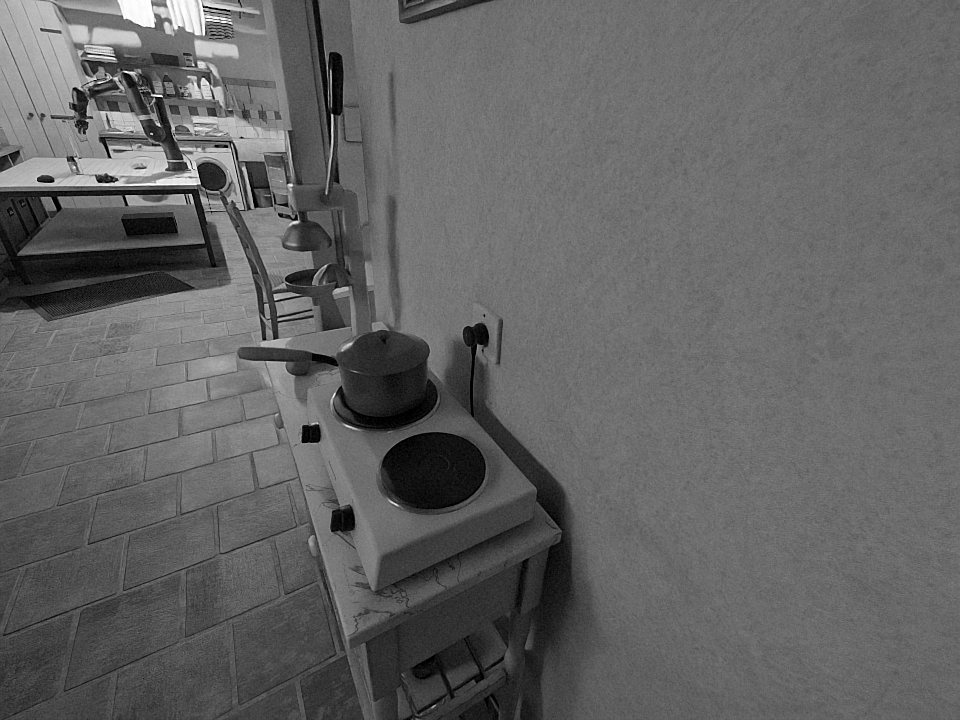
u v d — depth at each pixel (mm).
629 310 463
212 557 1530
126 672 1226
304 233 905
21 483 1782
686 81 362
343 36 1759
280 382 939
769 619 400
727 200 352
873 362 294
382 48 869
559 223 529
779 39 302
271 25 1726
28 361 2554
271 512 1702
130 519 1652
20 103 4740
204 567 1497
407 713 761
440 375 973
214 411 2230
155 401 2280
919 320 271
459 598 616
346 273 1003
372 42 906
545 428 650
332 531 583
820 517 343
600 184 461
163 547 1556
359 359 687
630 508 527
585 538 621
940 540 285
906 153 261
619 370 494
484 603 658
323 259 2123
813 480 342
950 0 237
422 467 627
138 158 5348
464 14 609
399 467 622
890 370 287
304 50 1740
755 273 346
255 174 6513
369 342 727
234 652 1277
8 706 1158
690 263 391
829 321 310
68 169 4012
